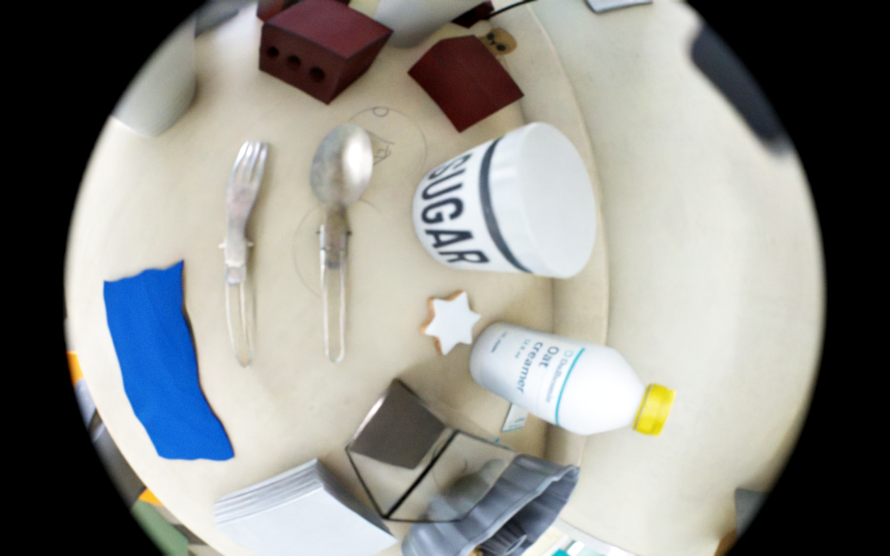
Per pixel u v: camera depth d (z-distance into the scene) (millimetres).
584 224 129
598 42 116
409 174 167
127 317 54
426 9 85
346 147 132
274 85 95
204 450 89
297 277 135
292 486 117
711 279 128
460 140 187
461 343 212
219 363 107
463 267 177
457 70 127
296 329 138
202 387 98
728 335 115
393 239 168
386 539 147
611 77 134
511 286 239
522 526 269
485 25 181
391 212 164
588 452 292
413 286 181
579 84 168
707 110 69
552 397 146
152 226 66
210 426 96
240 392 116
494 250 126
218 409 104
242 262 105
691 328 155
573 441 295
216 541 67
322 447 151
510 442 283
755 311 84
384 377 176
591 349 148
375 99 140
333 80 97
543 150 102
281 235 125
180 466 72
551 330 292
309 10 52
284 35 55
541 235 105
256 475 117
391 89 145
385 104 146
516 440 290
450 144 182
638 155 157
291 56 76
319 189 130
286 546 92
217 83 65
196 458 84
